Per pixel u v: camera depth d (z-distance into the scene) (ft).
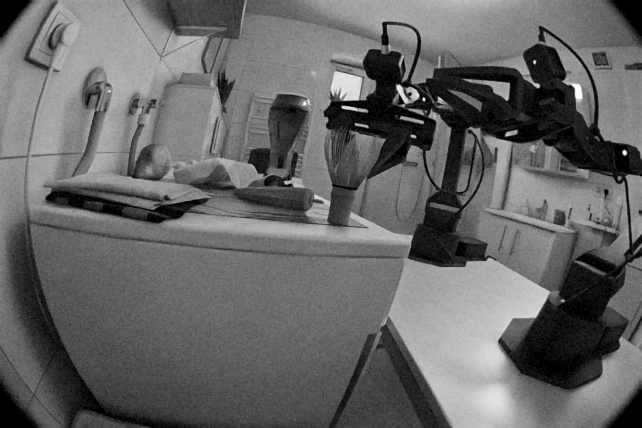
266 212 1.023
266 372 0.875
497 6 3.282
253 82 6.465
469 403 0.570
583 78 3.263
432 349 0.916
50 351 0.594
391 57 0.920
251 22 5.941
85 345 0.633
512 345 0.859
